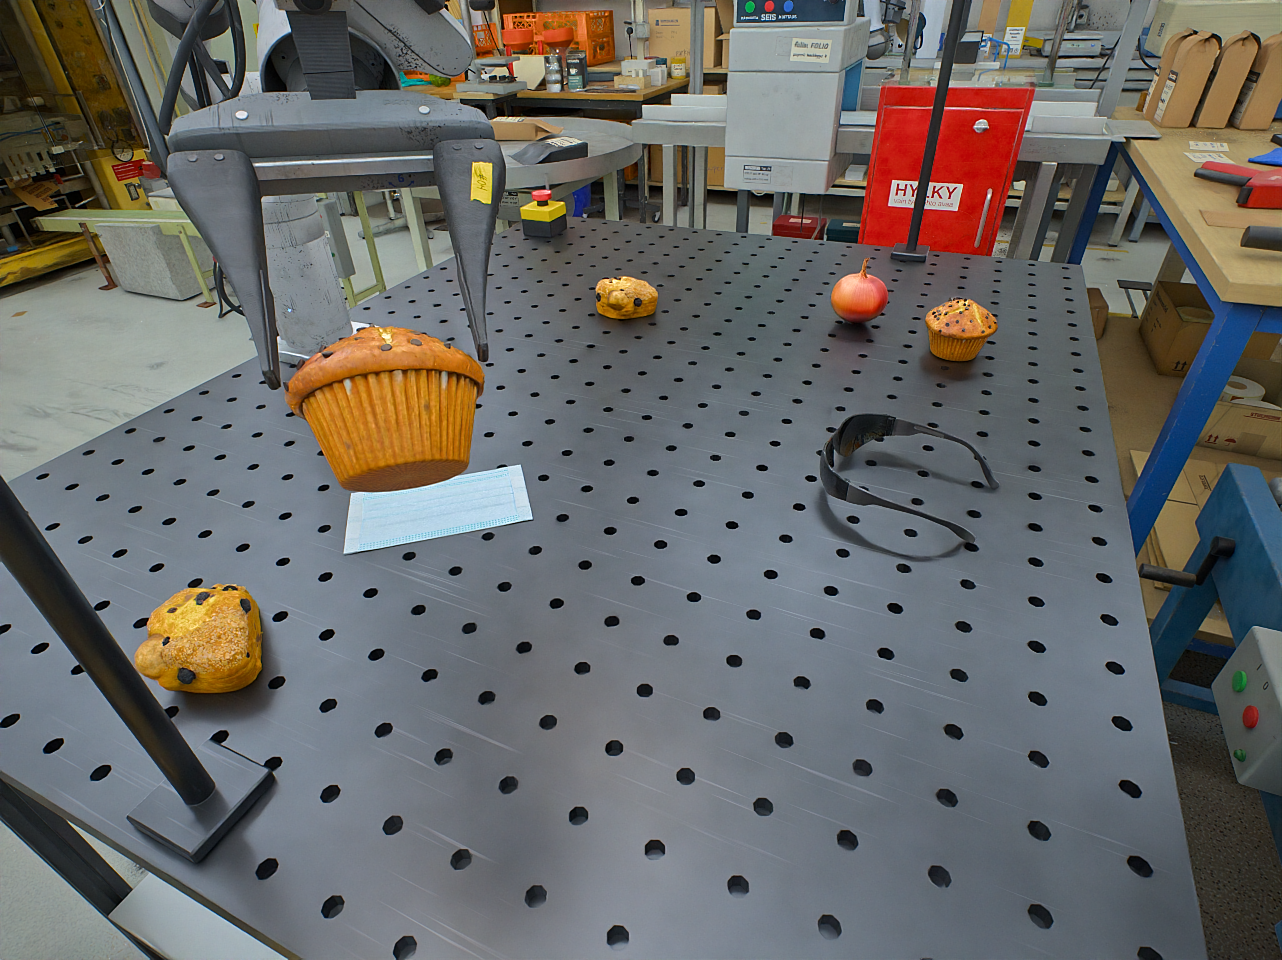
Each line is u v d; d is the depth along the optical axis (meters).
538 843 0.418
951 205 1.667
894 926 0.375
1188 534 1.450
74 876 0.869
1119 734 0.464
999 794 0.433
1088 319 1.007
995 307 1.053
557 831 0.423
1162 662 1.169
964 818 0.422
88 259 4.053
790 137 1.911
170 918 0.916
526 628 0.558
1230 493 1.003
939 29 3.466
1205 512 1.069
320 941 0.379
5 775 0.472
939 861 0.402
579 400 0.860
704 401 0.848
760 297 1.117
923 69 2.516
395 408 0.296
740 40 1.831
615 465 0.742
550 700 0.501
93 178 3.906
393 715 0.495
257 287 0.313
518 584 0.599
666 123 2.085
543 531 0.656
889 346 0.956
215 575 0.621
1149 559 1.418
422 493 0.711
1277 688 0.716
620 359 0.950
